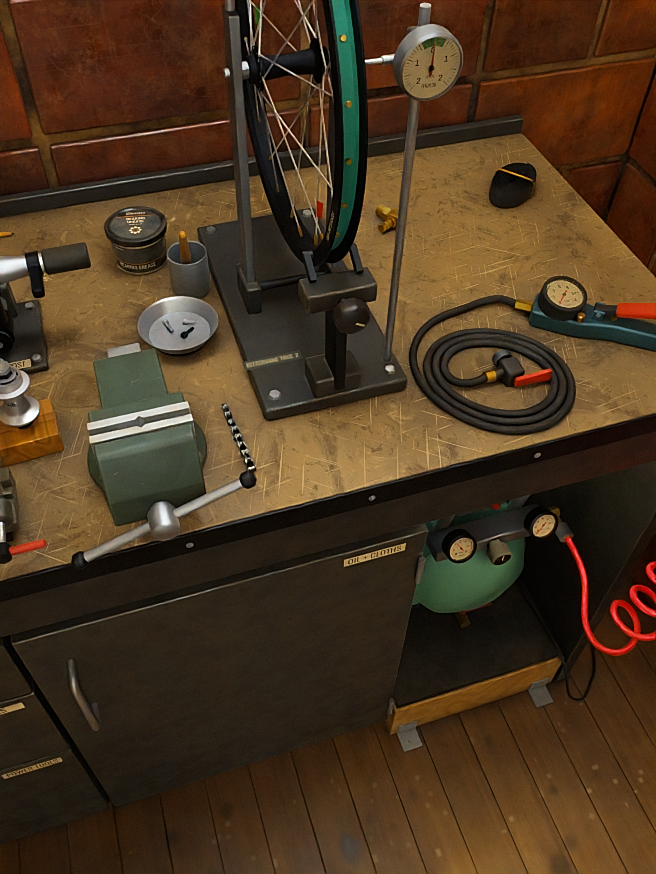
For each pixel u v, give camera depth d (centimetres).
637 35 135.2
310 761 159.5
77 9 105.5
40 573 82.1
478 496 100.2
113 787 134.9
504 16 125.1
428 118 134.4
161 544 85.0
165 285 111.9
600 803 155.3
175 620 99.6
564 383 99.4
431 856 148.8
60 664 98.8
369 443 93.9
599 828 152.4
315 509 89.3
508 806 154.7
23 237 118.5
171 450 76.9
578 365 102.9
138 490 77.5
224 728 130.9
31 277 92.0
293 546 95.2
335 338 89.0
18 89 110.7
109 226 110.5
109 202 124.7
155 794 155.1
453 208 125.1
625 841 151.0
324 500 88.6
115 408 79.2
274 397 95.0
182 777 141.7
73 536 84.9
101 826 151.2
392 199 126.4
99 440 76.2
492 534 135.1
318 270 111.4
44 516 86.5
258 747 142.5
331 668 126.3
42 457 91.8
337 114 68.7
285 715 135.1
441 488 96.0
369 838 150.6
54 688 102.8
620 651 130.7
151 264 112.3
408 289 112.2
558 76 136.3
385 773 158.3
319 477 90.5
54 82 111.4
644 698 169.0
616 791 156.8
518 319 108.5
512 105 137.7
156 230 110.1
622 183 157.7
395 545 103.0
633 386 100.6
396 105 130.7
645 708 167.6
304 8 115.5
